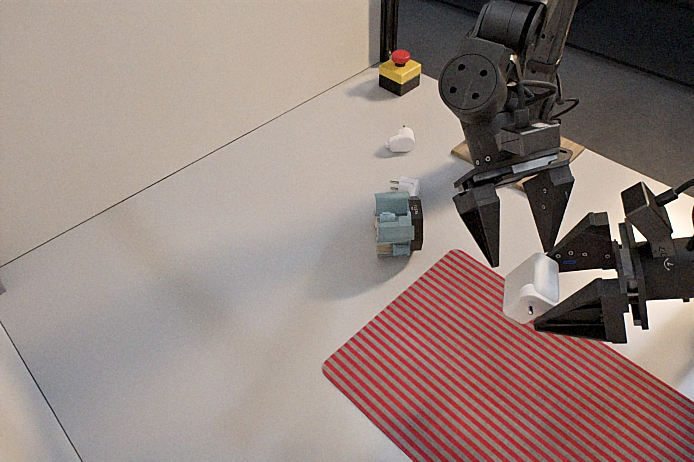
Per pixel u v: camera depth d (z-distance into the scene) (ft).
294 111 3.619
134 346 2.338
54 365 2.282
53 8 2.242
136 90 2.720
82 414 2.121
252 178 3.129
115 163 2.857
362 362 2.242
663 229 1.525
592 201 2.911
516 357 2.238
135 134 2.852
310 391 2.164
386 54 3.965
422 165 3.171
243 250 2.725
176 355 2.300
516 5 1.777
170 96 2.885
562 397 2.107
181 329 2.394
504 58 1.592
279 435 2.039
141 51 2.628
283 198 2.997
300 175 3.136
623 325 1.594
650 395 2.103
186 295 2.530
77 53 2.410
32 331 2.409
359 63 3.906
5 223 2.588
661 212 1.544
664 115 7.640
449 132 3.399
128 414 2.116
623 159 6.963
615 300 1.544
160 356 2.299
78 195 2.797
